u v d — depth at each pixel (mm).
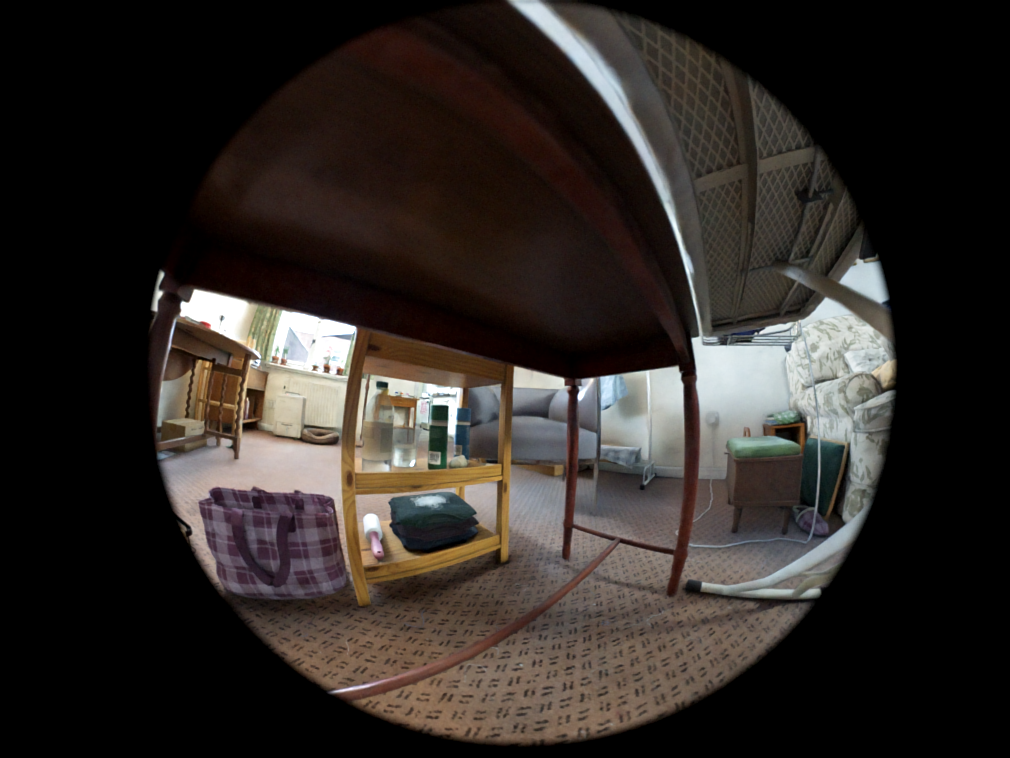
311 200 130
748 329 443
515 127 64
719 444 1156
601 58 57
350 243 208
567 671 168
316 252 207
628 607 312
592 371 644
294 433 1588
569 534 578
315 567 243
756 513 534
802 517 312
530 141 71
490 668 176
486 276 306
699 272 284
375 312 311
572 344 591
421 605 314
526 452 937
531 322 464
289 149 70
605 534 501
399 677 84
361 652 140
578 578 324
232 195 71
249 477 554
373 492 360
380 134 93
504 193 168
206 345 527
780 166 82
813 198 79
